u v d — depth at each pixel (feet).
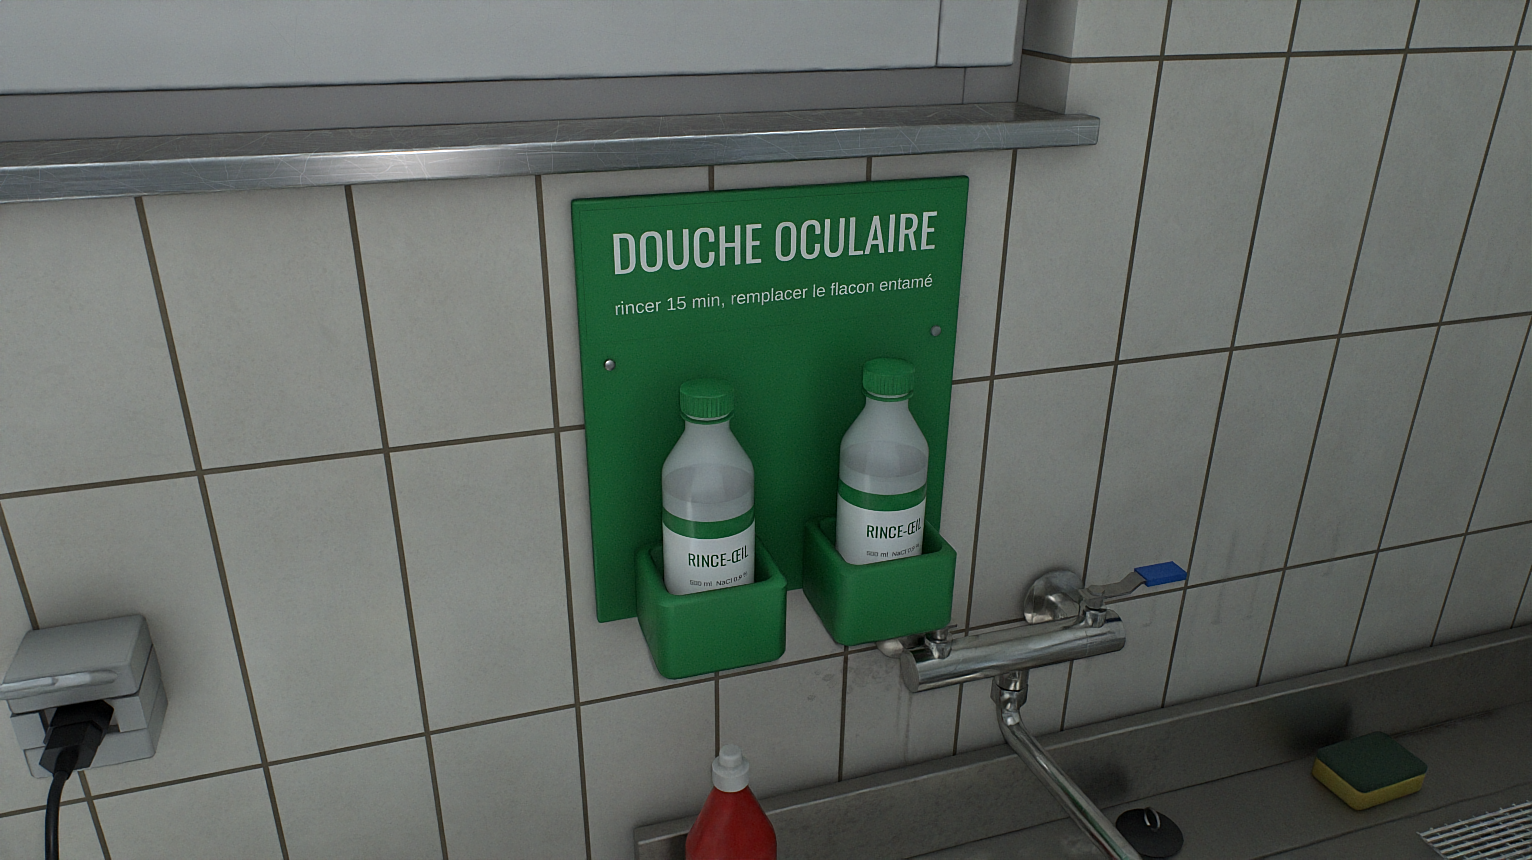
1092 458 3.260
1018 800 3.632
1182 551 3.531
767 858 3.047
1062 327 3.041
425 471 2.628
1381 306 3.382
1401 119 3.124
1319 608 3.853
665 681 3.093
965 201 2.765
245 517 2.536
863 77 2.822
